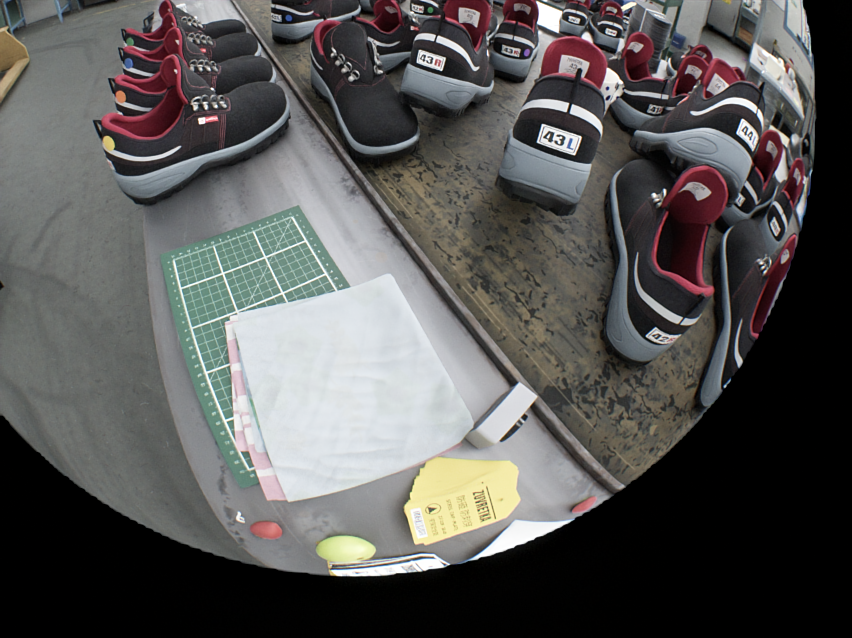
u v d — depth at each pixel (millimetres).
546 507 117
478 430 185
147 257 356
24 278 941
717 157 236
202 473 170
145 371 784
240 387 242
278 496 162
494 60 709
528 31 652
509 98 657
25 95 2153
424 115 607
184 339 278
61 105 2024
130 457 520
